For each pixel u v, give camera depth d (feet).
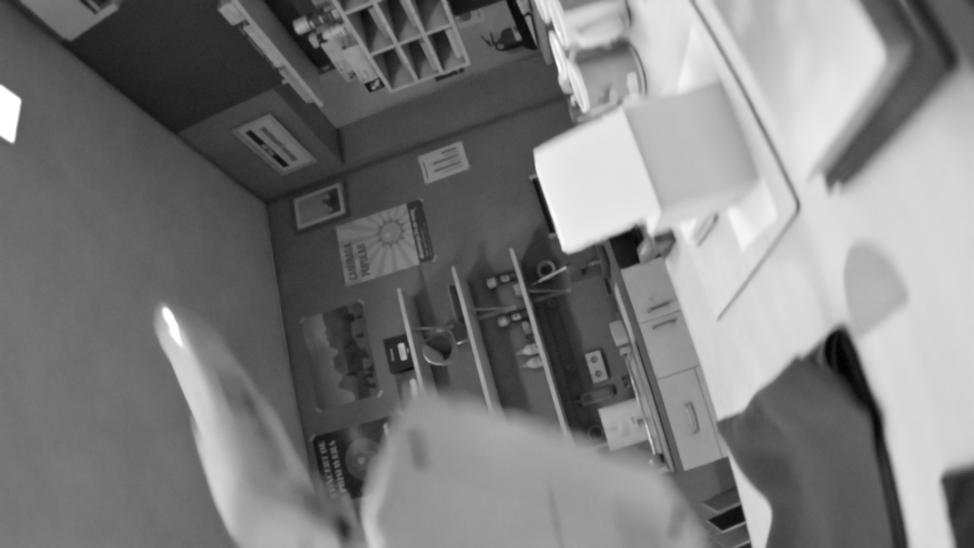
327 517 0.379
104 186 8.052
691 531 0.451
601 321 11.207
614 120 1.859
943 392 0.962
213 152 11.335
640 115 1.831
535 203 12.149
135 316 8.025
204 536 7.813
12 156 6.166
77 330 6.738
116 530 6.179
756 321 2.277
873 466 1.327
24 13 6.607
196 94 9.668
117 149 8.579
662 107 1.821
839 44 0.880
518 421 0.745
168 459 7.709
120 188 8.445
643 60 2.663
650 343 8.985
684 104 1.809
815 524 1.820
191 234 10.191
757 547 3.173
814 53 0.986
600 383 10.900
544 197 12.140
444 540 0.340
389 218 12.801
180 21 8.055
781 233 1.729
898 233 1.045
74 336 6.651
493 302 11.788
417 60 9.457
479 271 12.027
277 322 12.510
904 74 0.790
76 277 6.985
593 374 10.835
